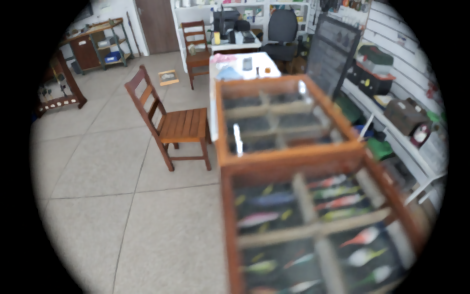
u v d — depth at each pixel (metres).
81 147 2.059
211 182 1.662
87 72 3.913
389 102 1.374
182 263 1.200
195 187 1.631
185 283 1.112
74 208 1.487
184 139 1.471
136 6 3.608
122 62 4.132
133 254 1.236
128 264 1.185
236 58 1.691
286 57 2.399
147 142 2.071
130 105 2.669
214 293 1.071
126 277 1.124
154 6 3.682
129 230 1.362
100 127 2.322
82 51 3.443
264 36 3.086
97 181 1.699
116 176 1.739
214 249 1.264
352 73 1.828
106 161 1.884
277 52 2.464
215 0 3.704
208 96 2.740
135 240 1.308
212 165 1.801
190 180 1.685
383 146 1.594
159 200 1.548
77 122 2.446
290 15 2.410
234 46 2.078
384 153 1.569
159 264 1.193
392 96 1.625
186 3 2.610
